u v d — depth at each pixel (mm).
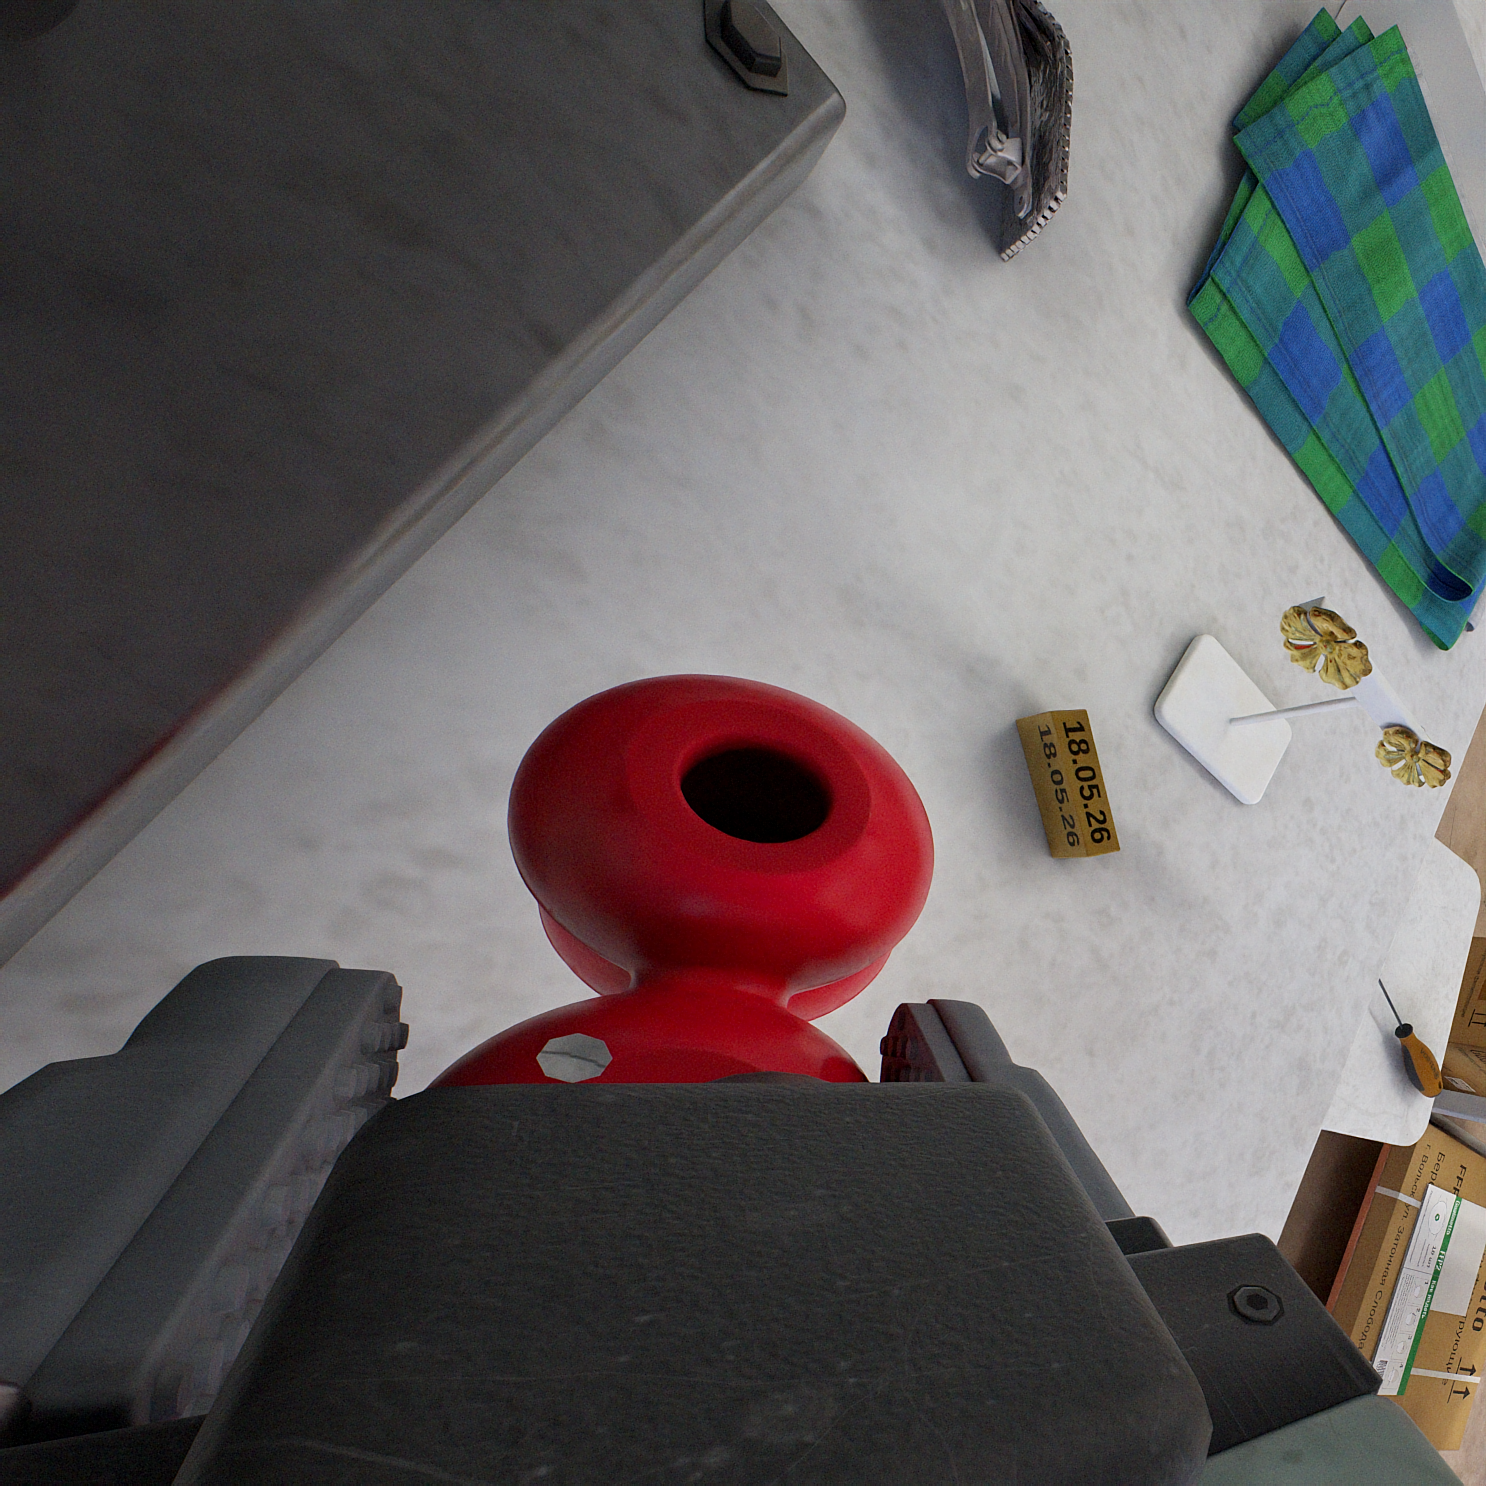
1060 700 230
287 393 110
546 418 136
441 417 121
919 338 194
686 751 88
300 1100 58
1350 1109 736
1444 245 321
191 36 102
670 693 89
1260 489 282
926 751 203
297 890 130
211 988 64
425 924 141
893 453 191
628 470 156
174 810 120
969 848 213
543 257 127
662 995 87
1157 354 245
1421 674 367
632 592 158
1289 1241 1544
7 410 95
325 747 131
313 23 109
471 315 122
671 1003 86
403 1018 139
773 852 91
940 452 200
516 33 123
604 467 153
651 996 87
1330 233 280
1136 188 235
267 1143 54
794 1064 89
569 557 151
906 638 197
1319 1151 1592
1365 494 315
